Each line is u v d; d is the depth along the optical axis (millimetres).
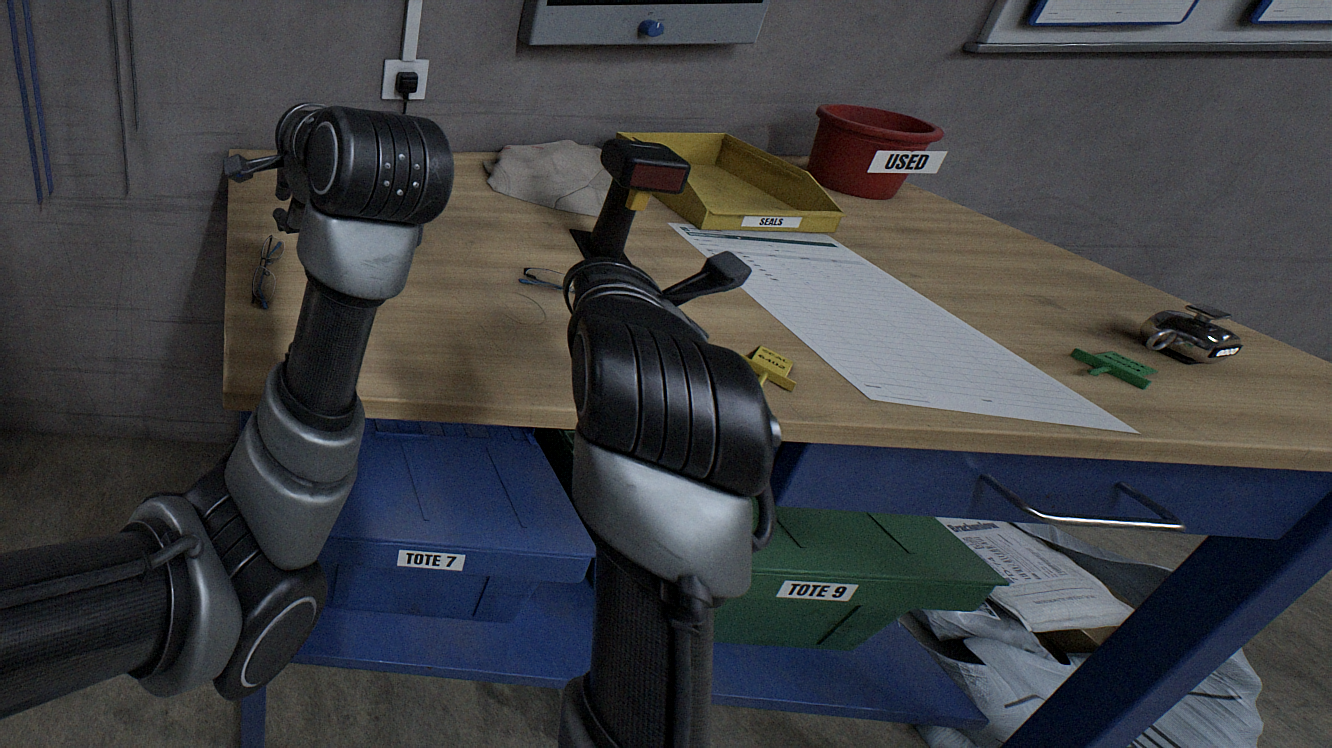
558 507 806
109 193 1126
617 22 872
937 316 604
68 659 266
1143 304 612
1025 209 969
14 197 1150
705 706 259
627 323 310
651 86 949
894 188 813
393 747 868
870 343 572
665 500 267
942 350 560
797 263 694
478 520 793
